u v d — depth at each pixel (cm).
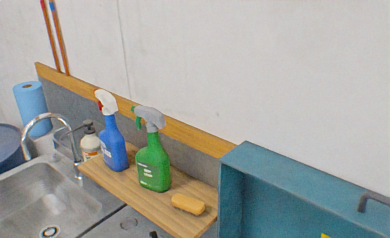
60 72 143.6
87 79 133.0
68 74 138.9
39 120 131.7
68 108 149.7
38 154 209.1
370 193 62.5
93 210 147.5
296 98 74.9
